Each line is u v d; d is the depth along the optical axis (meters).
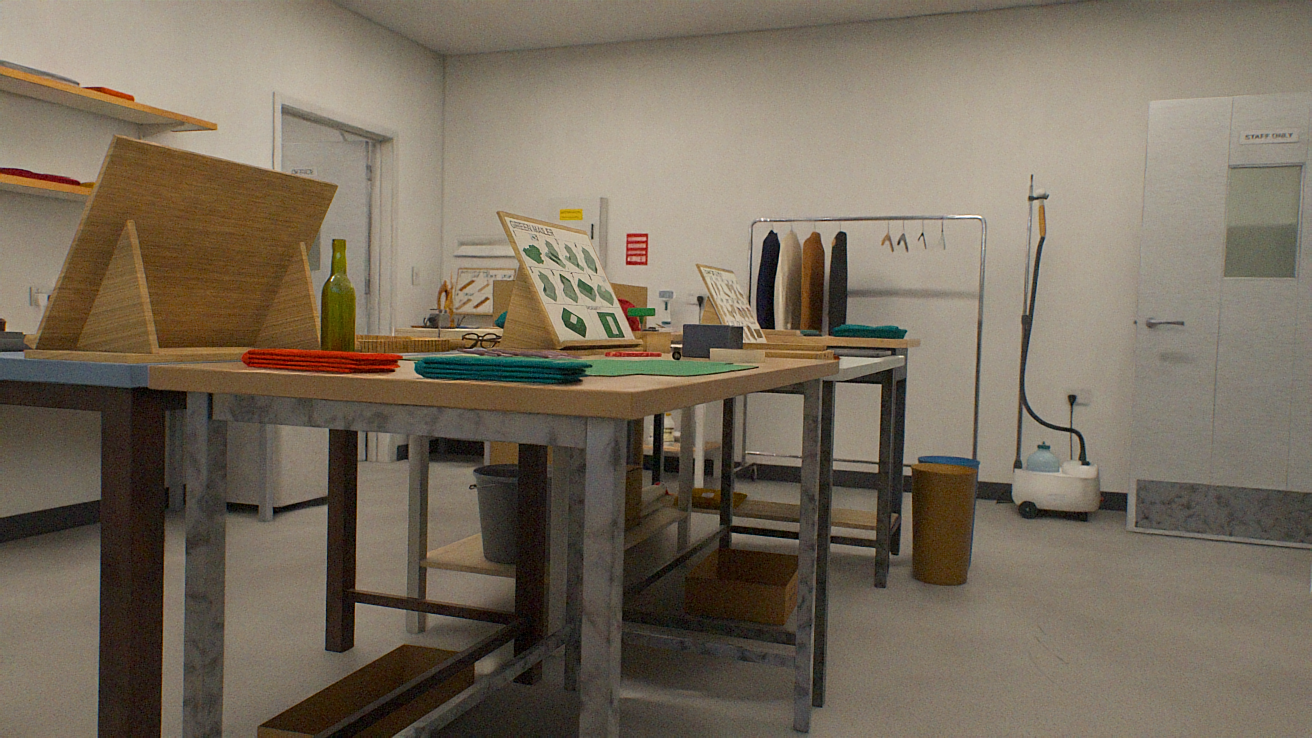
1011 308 5.367
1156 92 5.090
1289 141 4.362
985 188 5.394
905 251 5.555
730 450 3.692
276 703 2.338
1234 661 2.850
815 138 5.714
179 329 1.575
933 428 5.533
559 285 2.155
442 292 6.349
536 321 2.083
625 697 2.422
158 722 1.399
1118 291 5.180
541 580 2.505
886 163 5.576
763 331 3.788
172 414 4.507
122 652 1.351
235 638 2.793
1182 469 4.551
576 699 2.401
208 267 1.557
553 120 6.306
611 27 5.832
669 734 2.213
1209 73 5.005
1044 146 5.283
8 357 1.385
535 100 6.346
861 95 5.613
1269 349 4.416
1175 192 4.524
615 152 6.161
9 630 2.832
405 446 6.332
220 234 1.541
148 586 1.371
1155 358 4.574
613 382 1.192
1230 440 4.481
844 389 5.702
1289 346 4.389
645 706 2.369
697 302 5.993
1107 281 5.196
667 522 3.498
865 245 5.632
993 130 5.370
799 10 5.431
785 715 2.339
